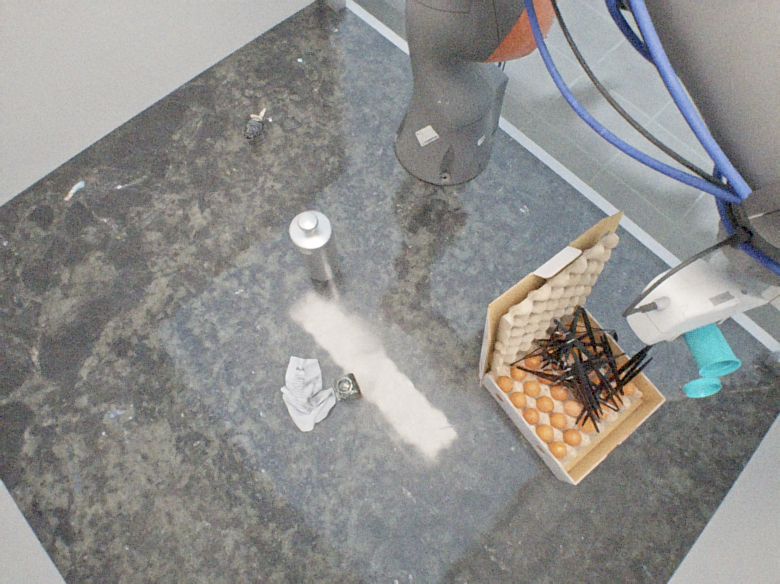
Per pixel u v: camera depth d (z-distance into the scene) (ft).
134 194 3.100
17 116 2.707
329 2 3.721
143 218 3.038
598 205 3.188
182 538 2.387
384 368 2.737
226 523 2.420
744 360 2.817
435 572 2.369
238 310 2.835
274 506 2.457
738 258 1.143
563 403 2.632
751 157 0.839
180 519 2.419
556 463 2.387
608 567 2.396
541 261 3.013
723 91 0.831
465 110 2.639
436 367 2.748
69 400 2.614
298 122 3.347
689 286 1.262
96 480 2.471
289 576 2.342
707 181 0.947
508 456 2.582
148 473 2.493
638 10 0.869
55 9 2.446
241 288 2.886
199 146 3.251
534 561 2.399
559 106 6.437
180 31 3.108
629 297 2.942
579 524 2.467
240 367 2.713
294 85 3.468
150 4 2.819
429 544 2.415
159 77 3.250
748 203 0.859
